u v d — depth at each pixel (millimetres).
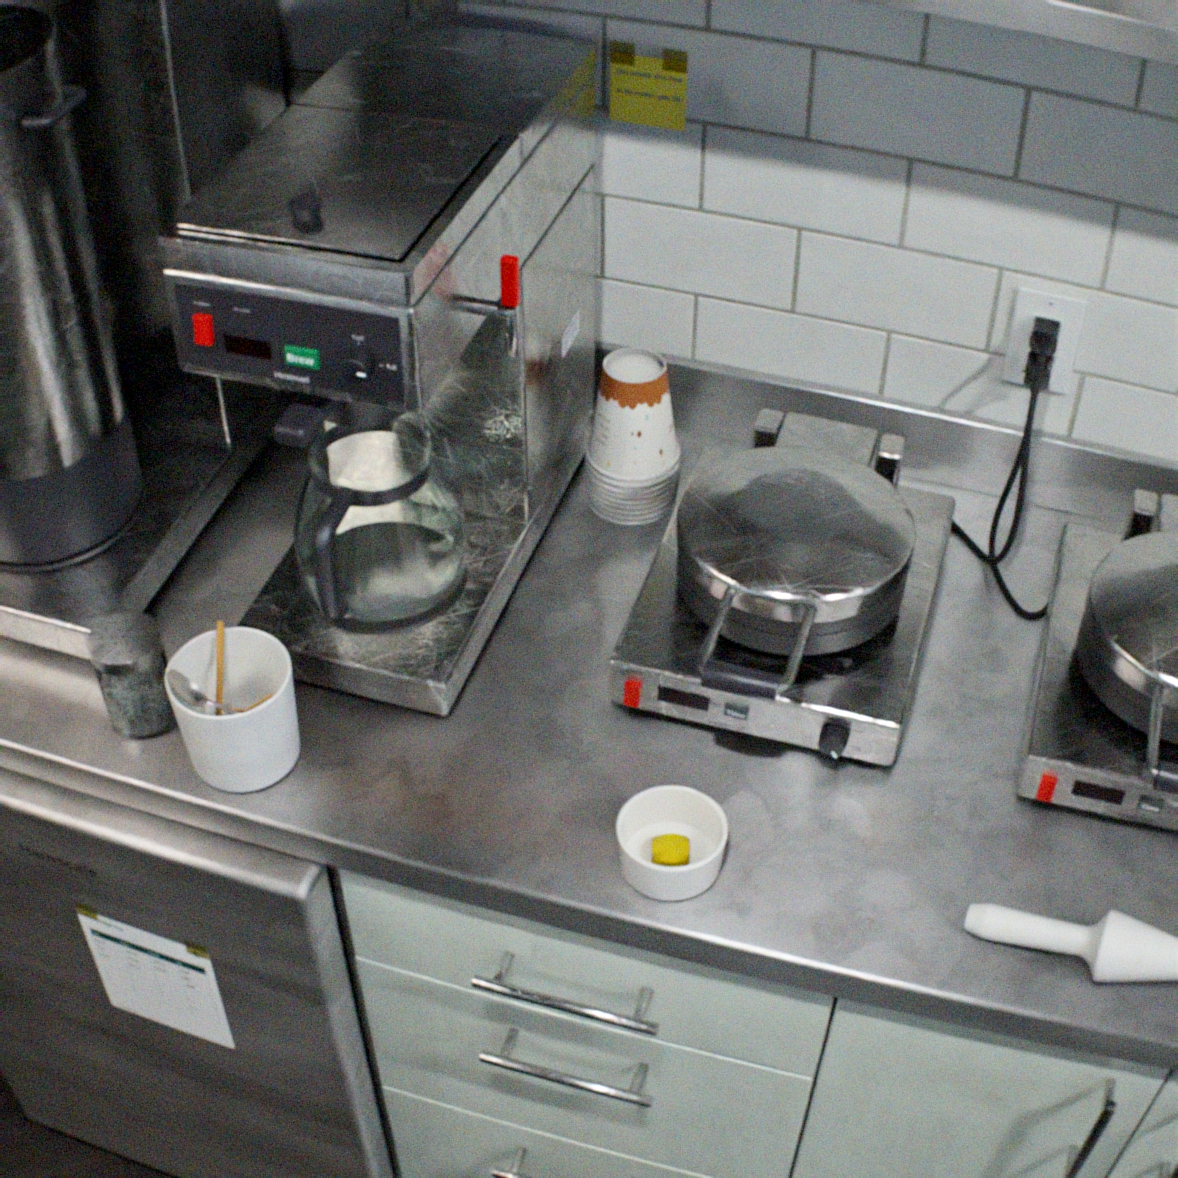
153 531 1569
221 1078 1728
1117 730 1360
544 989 1459
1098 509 1666
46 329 1365
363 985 1561
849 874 1344
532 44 1412
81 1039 1790
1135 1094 1305
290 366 1219
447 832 1376
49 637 1495
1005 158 1448
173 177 1431
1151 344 1531
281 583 1516
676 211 1605
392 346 1175
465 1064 1611
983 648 1536
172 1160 1975
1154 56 1092
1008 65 1381
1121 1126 1345
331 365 1205
